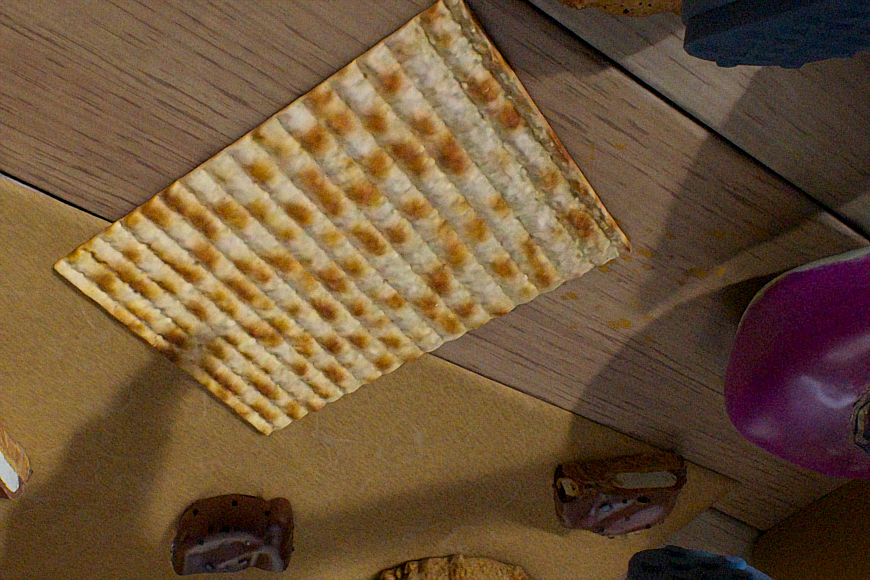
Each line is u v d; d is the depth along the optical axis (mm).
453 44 254
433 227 295
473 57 257
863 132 279
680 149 282
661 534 420
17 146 279
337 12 251
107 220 302
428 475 390
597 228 298
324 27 254
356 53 259
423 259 304
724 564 118
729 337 336
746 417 294
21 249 305
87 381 348
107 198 292
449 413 362
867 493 384
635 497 367
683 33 256
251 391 349
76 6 250
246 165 280
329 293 317
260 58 260
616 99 270
